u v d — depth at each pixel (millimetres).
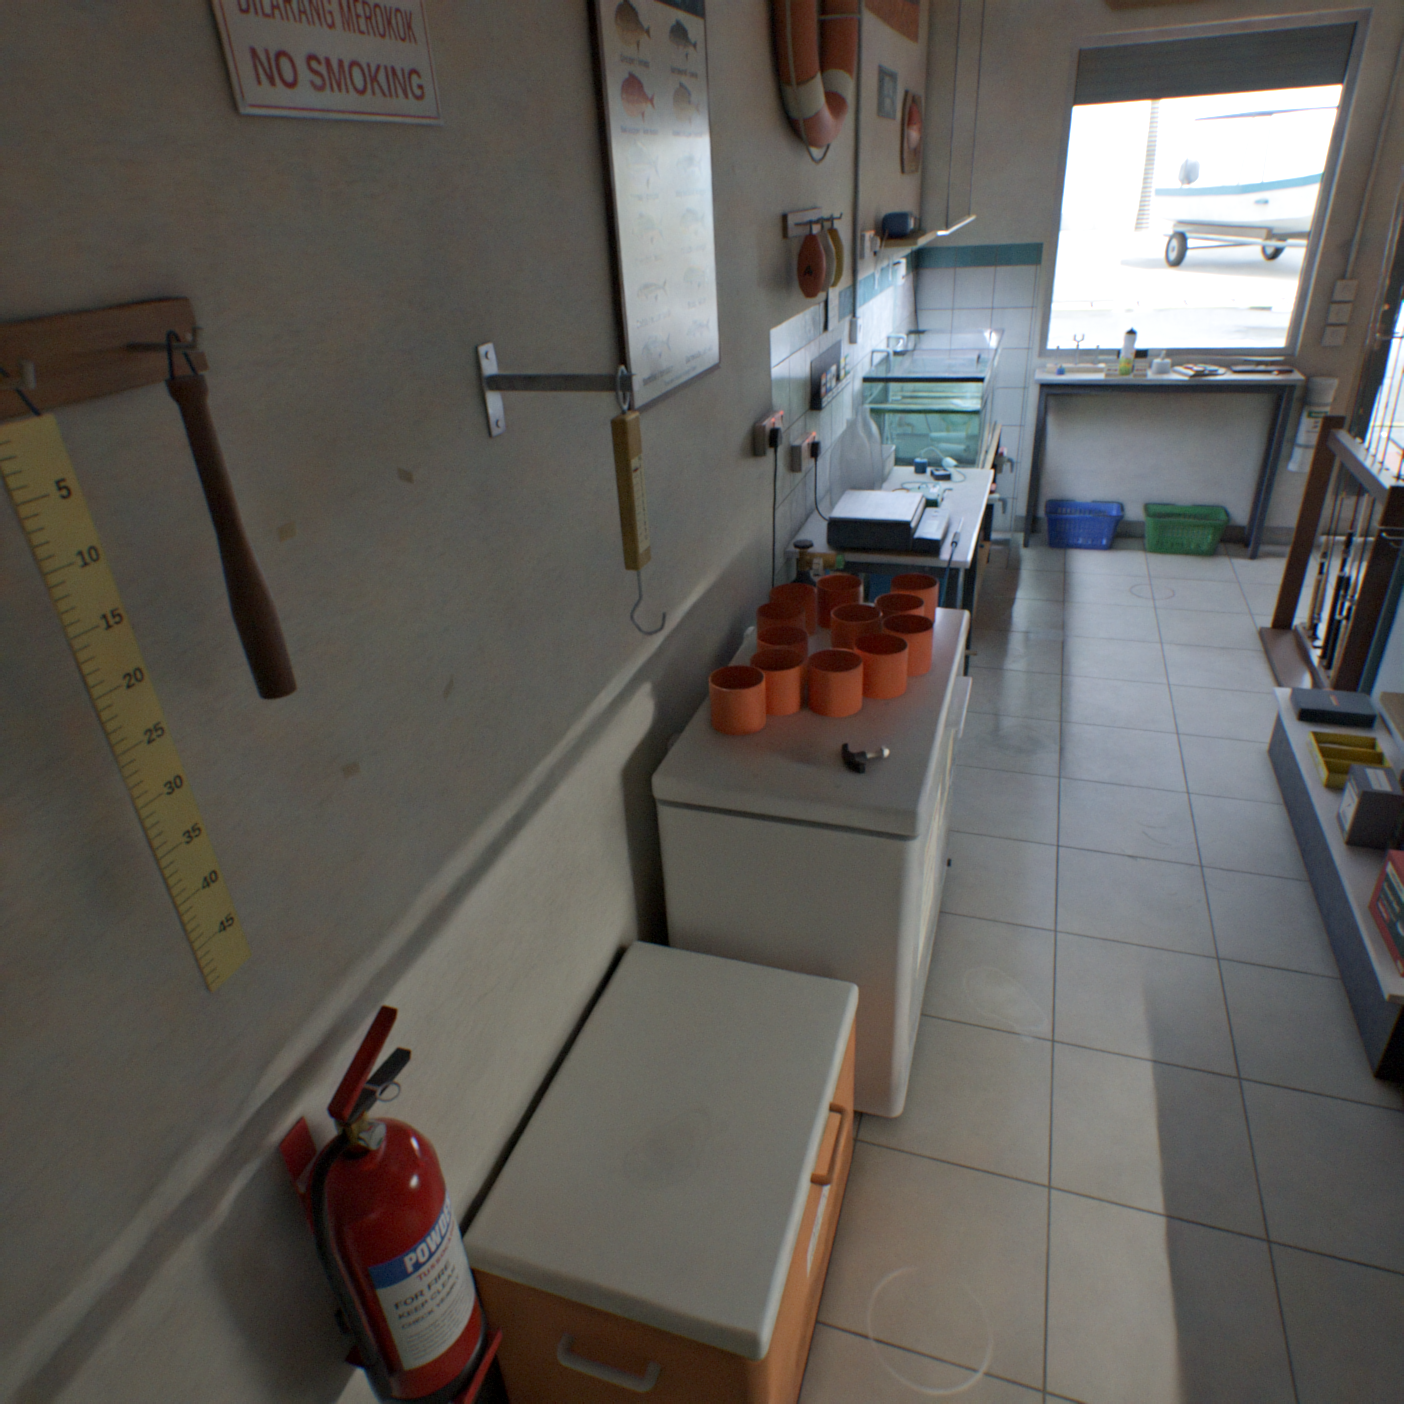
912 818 1719
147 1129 899
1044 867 2884
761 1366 1349
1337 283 4487
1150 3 4247
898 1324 1764
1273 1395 1629
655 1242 1432
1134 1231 1892
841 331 3434
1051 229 4841
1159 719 3604
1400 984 2081
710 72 1966
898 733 1957
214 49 843
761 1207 1471
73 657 712
